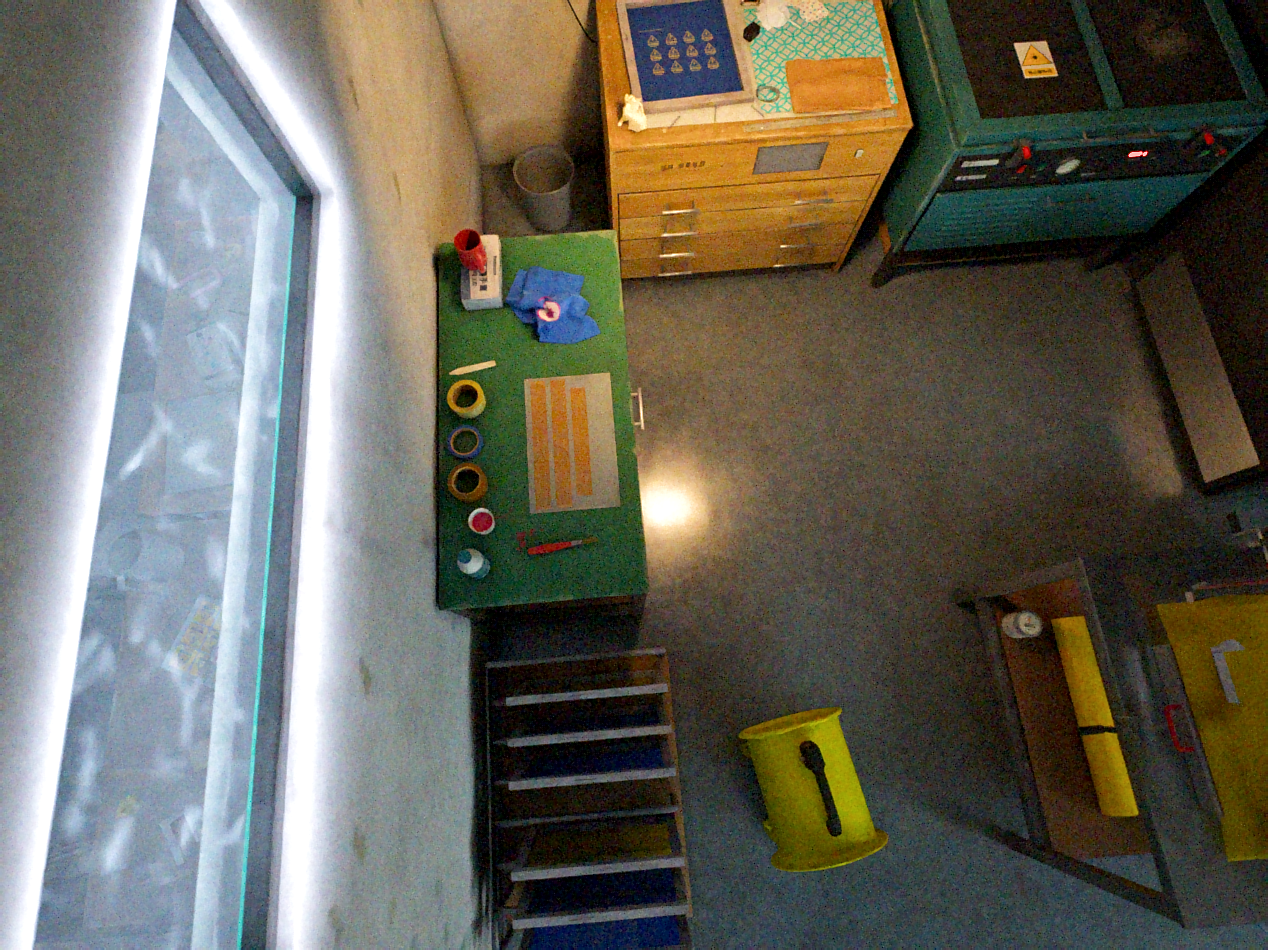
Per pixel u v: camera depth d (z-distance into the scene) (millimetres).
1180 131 2255
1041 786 2277
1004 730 2515
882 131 2281
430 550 1880
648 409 2910
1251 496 2765
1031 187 2441
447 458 2011
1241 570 1886
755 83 2311
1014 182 2424
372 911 1291
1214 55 2288
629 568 1908
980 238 2707
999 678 2391
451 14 2554
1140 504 2761
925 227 2608
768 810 2217
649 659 2528
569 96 2953
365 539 1408
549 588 1894
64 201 680
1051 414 2881
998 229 2656
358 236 1512
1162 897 1728
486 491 1980
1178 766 1741
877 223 3050
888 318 3025
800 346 2989
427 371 2001
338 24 1495
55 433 646
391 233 1758
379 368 1581
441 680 1885
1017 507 2764
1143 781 1733
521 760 2431
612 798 2391
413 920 1509
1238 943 2308
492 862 2113
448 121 2599
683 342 3002
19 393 610
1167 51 2295
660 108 2258
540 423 2037
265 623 1103
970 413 2887
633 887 2140
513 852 2345
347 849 1204
